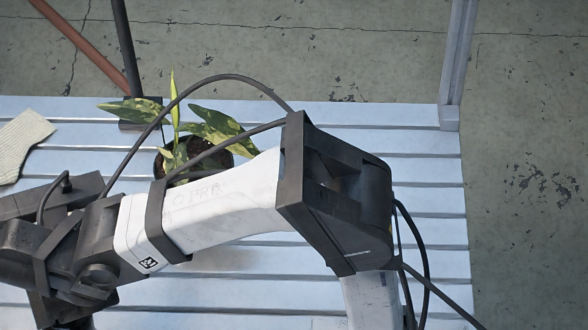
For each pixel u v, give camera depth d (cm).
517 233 237.1
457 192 138.3
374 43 277.0
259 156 86.5
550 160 250.8
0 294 128.4
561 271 230.4
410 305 92.7
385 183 88.4
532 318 222.8
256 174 85.3
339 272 88.5
